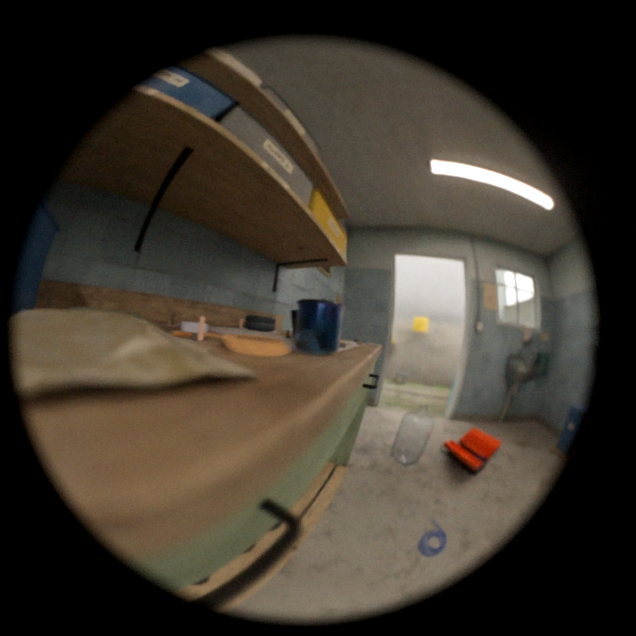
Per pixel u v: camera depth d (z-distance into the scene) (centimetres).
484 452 52.9
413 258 300.1
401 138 52.8
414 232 164.7
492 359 110.2
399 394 231.0
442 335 267.0
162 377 6.1
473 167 39.3
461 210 96.2
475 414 113.7
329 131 64.5
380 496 56.5
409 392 239.6
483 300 119.6
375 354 42.8
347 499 57.7
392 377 317.7
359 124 52.2
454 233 134.7
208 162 20.9
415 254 172.3
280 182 31.1
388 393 236.0
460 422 120.6
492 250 104.9
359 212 169.3
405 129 42.9
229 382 10.1
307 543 30.0
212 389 8.5
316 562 19.3
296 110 45.8
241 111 13.8
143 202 26.9
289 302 110.7
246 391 9.3
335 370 17.5
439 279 271.0
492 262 107.2
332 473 74.6
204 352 14.4
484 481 32.1
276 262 91.9
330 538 32.7
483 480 33.5
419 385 277.9
